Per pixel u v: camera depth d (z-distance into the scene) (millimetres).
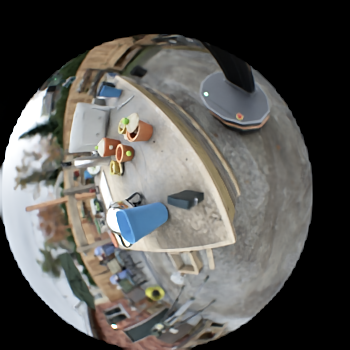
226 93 324
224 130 633
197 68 458
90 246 628
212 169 212
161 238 264
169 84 831
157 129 207
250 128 362
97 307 1939
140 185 290
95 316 1167
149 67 900
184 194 153
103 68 1171
